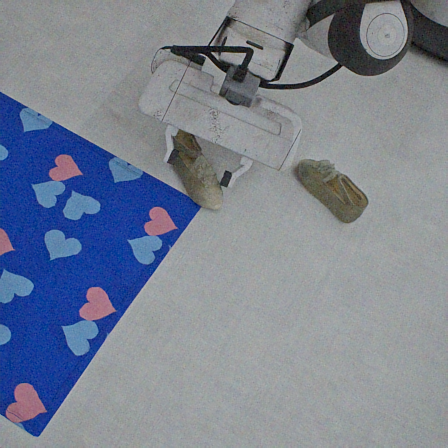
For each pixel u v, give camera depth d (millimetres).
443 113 1187
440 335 945
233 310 906
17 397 788
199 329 882
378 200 1053
